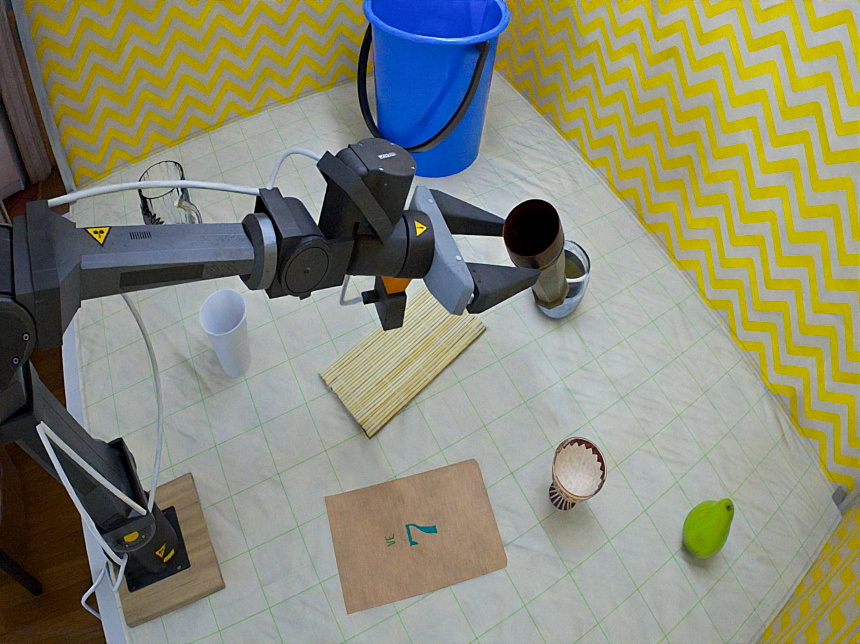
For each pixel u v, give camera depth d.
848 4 0.489
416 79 0.926
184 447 0.735
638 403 0.809
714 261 0.885
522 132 1.180
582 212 1.044
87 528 0.651
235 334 0.738
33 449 0.392
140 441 0.733
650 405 0.807
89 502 0.468
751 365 0.855
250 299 0.889
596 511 0.711
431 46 0.876
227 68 1.078
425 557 0.671
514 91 1.276
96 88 0.933
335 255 0.499
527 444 0.767
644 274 0.961
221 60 1.059
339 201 0.486
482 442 0.767
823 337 0.693
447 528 0.694
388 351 0.834
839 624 0.356
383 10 1.012
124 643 0.571
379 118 1.056
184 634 0.589
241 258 0.439
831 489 0.714
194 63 1.028
